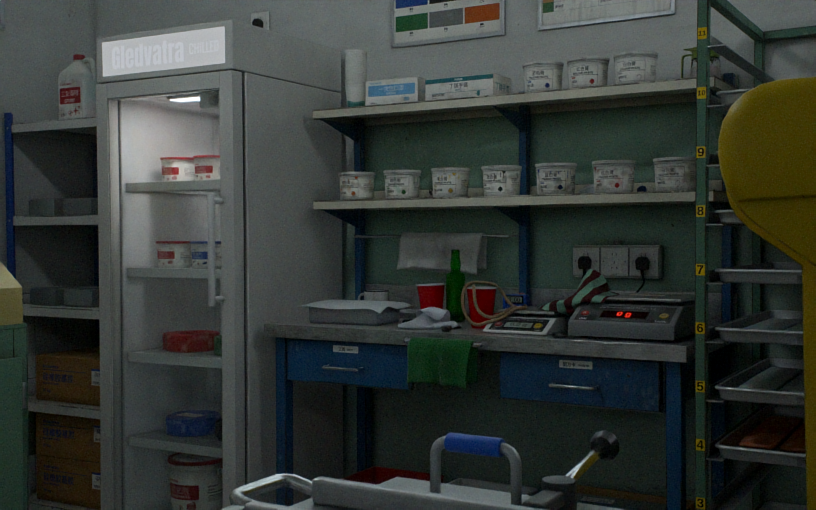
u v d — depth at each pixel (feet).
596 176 9.143
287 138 10.512
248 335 9.990
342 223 11.580
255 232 10.064
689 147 9.524
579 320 8.399
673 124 9.597
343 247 11.581
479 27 10.612
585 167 10.052
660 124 9.660
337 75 11.309
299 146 10.695
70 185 13.206
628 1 9.790
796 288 9.078
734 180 3.688
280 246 10.420
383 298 10.736
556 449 10.288
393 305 9.855
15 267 12.397
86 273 13.445
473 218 10.704
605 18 9.898
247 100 9.944
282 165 10.440
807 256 3.652
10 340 7.690
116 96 10.540
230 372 9.837
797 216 3.659
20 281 12.546
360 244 11.266
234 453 9.832
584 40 10.042
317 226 10.992
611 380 8.189
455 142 10.794
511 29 10.444
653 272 9.583
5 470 7.613
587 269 9.916
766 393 7.205
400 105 10.063
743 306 9.314
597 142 9.983
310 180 10.873
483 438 2.540
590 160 10.024
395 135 11.178
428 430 11.055
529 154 10.271
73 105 12.307
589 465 2.734
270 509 2.228
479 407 10.727
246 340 9.996
